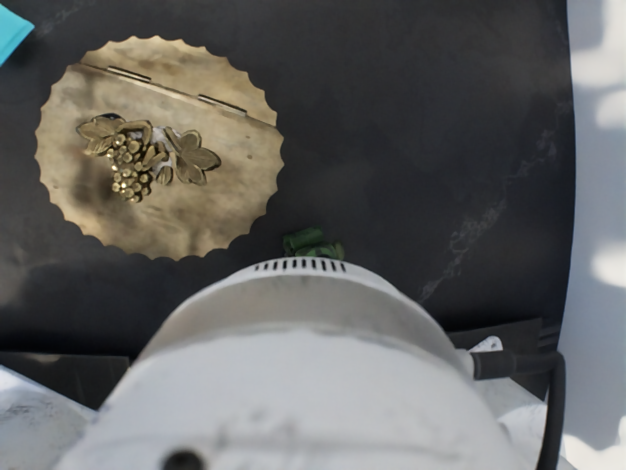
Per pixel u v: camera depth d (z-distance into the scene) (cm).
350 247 26.6
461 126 27.1
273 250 25.6
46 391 20.6
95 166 14.9
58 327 23.1
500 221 29.0
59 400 20.6
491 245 29.1
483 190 28.2
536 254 30.3
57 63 20.5
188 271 24.6
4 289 21.8
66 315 23.2
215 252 24.8
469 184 27.9
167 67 14.9
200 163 15.6
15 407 18.0
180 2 21.7
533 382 32.8
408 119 26.1
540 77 28.1
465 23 26.0
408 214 27.2
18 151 20.8
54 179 14.5
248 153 16.2
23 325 22.5
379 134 25.9
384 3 24.5
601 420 26.1
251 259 25.4
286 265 10.7
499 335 27.5
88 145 14.2
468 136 27.3
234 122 15.9
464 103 26.9
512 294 30.3
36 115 20.7
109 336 24.0
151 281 24.2
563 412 8.7
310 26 23.8
